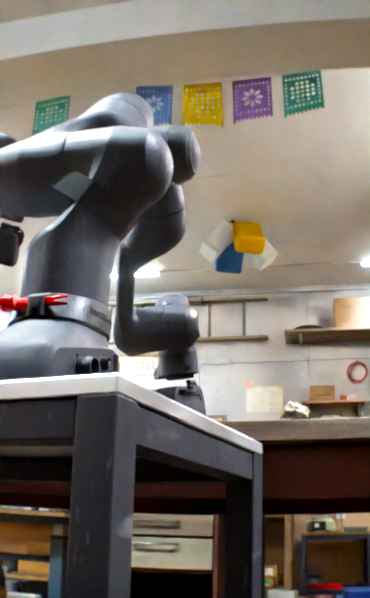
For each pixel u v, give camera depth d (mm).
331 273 5131
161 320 1358
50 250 762
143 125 992
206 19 2415
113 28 2490
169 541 2826
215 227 4453
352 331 4917
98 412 502
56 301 716
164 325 1359
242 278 5280
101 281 778
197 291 5555
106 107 949
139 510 1775
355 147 3486
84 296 753
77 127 902
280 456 1094
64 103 2806
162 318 1359
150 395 555
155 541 2837
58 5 2549
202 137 3460
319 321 5264
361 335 5005
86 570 462
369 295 5258
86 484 486
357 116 3221
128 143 797
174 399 1366
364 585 4160
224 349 5335
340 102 3122
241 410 5134
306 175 3785
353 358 5101
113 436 491
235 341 5340
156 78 2681
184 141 1107
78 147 807
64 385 523
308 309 5317
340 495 1052
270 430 1065
